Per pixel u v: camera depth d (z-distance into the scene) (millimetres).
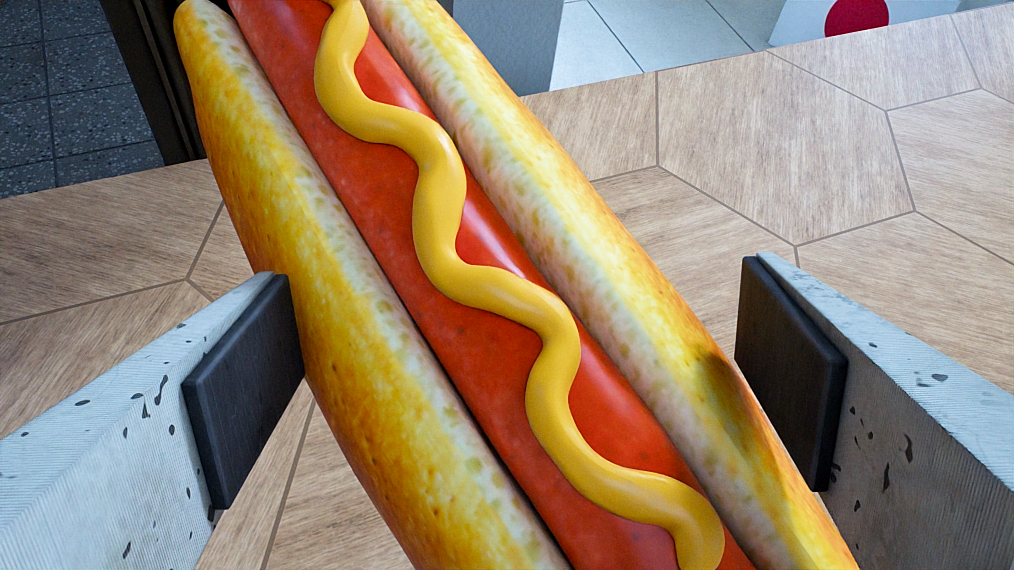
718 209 372
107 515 62
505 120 110
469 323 96
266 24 113
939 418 58
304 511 262
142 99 574
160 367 74
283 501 264
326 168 110
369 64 109
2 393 277
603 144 392
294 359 106
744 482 90
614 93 418
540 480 89
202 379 76
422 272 100
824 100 433
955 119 435
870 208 383
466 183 108
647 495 82
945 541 57
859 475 72
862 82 448
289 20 111
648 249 351
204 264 321
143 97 573
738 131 409
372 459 100
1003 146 425
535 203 104
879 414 68
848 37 475
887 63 462
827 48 466
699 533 80
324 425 282
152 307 306
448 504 91
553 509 89
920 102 442
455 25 123
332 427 109
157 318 303
